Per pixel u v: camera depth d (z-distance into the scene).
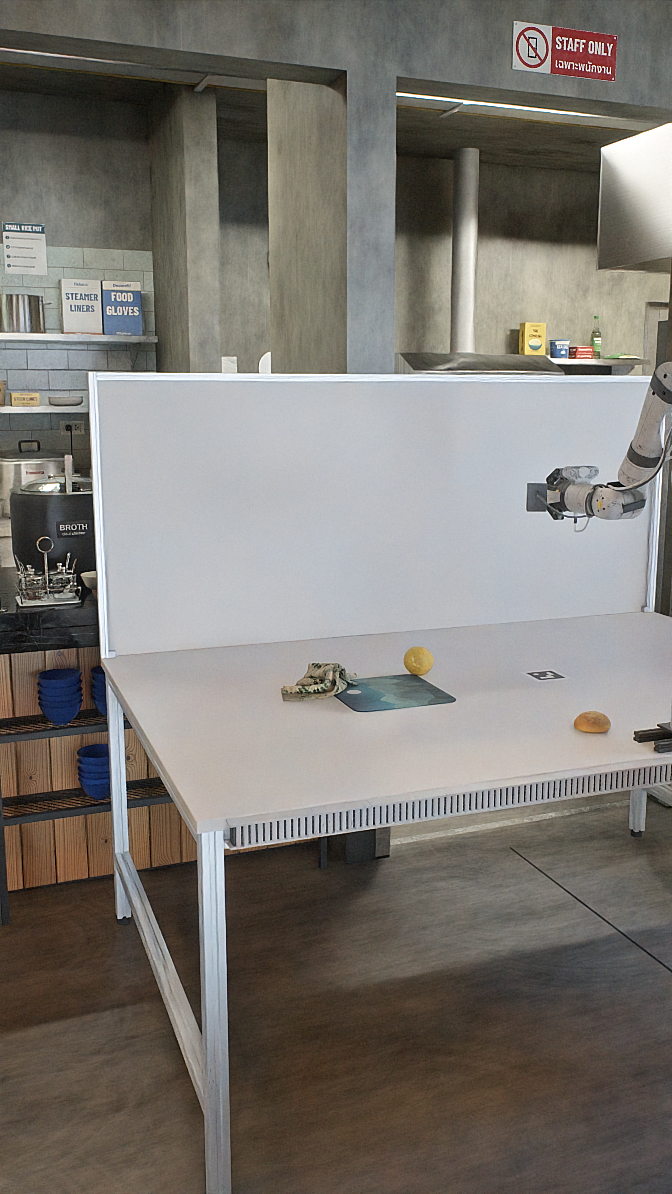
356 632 3.089
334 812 1.792
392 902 3.075
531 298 6.808
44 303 5.020
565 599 3.319
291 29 2.812
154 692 2.499
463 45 2.995
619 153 4.330
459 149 6.158
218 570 2.911
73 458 5.393
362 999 2.581
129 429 2.760
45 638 2.824
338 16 2.851
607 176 4.414
